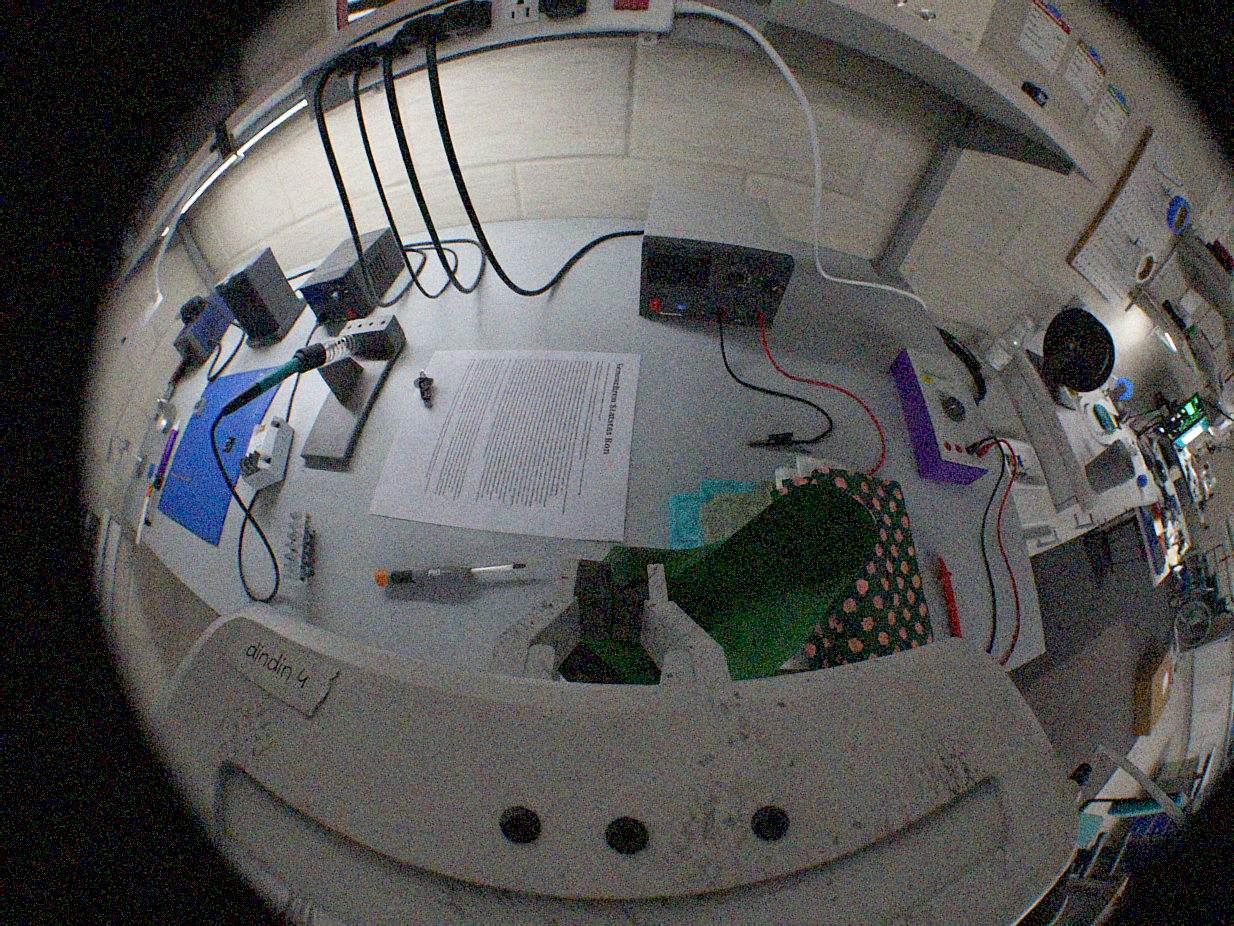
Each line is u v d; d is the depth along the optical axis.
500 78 0.291
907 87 0.298
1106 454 0.449
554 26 0.128
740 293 0.389
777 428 0.367
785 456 0.352
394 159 0.351
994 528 0.348
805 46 0.275
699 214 0.383
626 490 0.311
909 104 0.324
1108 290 0.476
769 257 0.349
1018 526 0.356
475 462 0.301
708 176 0.490
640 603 0.089
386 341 0.326
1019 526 0.356
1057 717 0.922
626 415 0.348
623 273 0.466
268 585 0.189
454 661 0.218
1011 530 0.351
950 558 0.321
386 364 0.327
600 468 0.318
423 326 0.377
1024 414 0.685
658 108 0.381
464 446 0.307
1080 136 0.216
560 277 0.442
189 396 0.235
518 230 0.510
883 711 0.054
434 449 0.300
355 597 0.219
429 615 0.231
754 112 0.385
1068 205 0.363
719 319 0.398
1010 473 0.559
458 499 0.282
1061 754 0.804
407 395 0.325
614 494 0.308
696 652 0.074
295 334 0.347
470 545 0.266
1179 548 0.633
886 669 0.064
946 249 0.562
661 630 0.083
